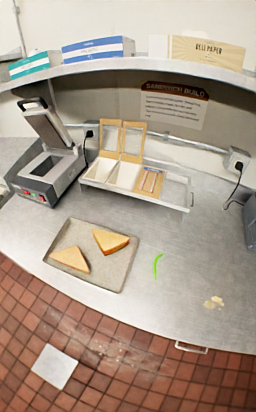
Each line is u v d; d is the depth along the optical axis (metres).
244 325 0.295
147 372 0.754
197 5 0.197
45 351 0.932
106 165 0.810
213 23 0.220
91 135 0.762
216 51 0.205
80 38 0.460
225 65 0.219
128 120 0.704
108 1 0.291
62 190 0.767
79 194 0.795
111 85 0.600
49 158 0.897
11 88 0.496
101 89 0.635
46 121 0.608
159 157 0.777
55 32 0.457
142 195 0.611
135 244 0.575
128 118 0.696
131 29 0.366
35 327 1.074
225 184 0.631
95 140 0.811
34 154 0.979
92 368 0.829
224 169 0.619
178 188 0.750
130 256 0.548
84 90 0.671
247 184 0.588
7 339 0.986
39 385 0.722
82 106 0.749
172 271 0.488
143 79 0.516
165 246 0.555
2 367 0.800
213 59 0.225
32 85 0.618
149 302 0.432
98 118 0.768
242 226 0.545
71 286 0.498
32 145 0.935
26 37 0.501
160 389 0.634
